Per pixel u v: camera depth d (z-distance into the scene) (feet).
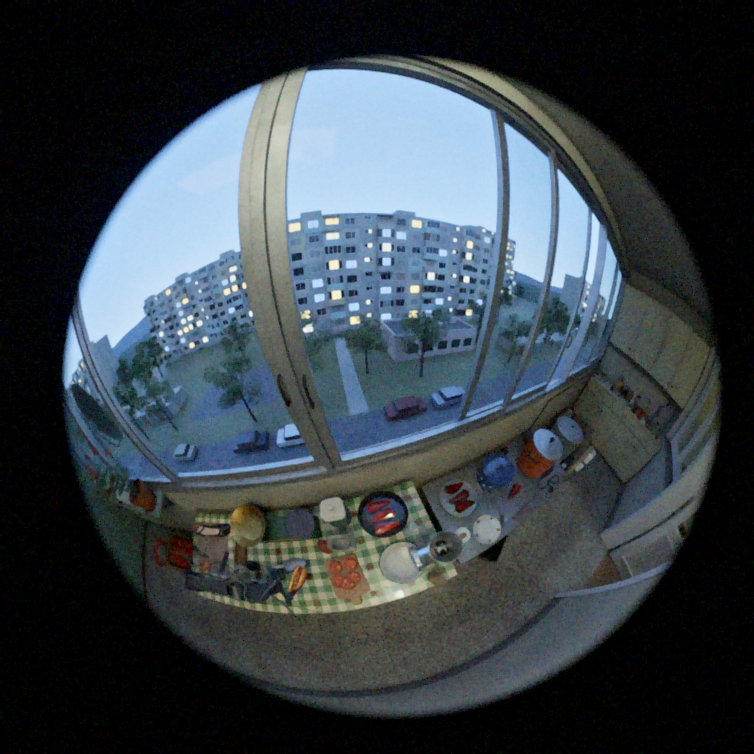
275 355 1.162
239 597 0.583
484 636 1.243
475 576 2.853
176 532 2.070
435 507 2.973
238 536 1.454
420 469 2.934
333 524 2.088
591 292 2.381
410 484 2.885
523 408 3.269
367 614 2.159
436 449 2.670
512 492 2.920
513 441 4.064
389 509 2.487
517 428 3.781
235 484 1.811
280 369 1.236
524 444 3.951
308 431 1.688
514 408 3.139
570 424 3.825
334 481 2.290
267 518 2.150
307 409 1.564
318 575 1.588
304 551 1.854
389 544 2.080
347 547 1.843
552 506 3.948
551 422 5.688
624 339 3.561
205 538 1.411
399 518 2.404
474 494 3.100
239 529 1.568
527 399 3.335
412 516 2.436
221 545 1.463
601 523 2.590
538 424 4.656
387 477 2.703
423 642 1.425
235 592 0.605
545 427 5.581
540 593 1.785
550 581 1.961
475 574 2.900
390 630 1.783
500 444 3.915
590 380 5.372
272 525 1.895
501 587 2.394
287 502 2.320
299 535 1.773
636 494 1.787
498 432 3.330
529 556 2.896
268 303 0.944
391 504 2.591
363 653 1.116
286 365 1.238
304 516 2.006
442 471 3.404
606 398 4.586
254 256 0.732
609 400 4.430
